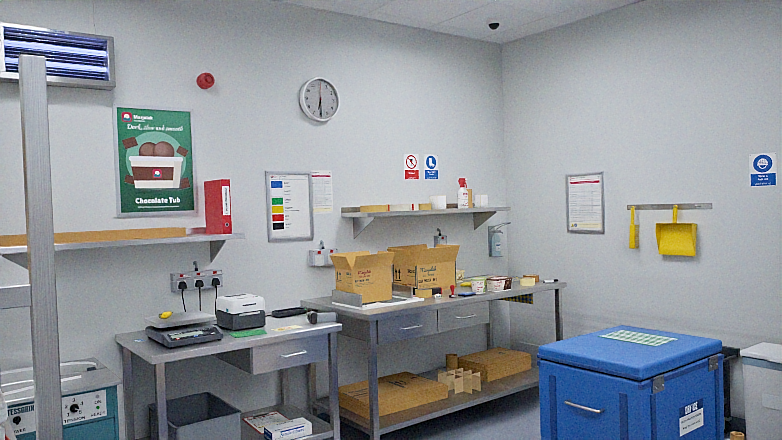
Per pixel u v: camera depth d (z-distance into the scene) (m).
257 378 3.910
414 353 4.692
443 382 4.308
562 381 2.931
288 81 4.047
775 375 3.346
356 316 3.558
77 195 3.285
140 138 3.477
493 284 4.173
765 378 3.388
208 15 3.721
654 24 4.176
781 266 3.614
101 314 3.356
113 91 3.395
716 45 3.857
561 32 4.783
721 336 3.906
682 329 4.108
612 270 4.512
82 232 3.094
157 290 3.536
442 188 4.868
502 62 5.281
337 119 4.276
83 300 3.302
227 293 3.791
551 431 2.989
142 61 3.488
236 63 3.829
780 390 3.331
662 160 4.171
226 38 3.789
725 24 3.809
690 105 4.003
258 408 3.914
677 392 2.777
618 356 2.787
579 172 4.704
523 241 5.176
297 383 4.083
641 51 4.260
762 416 3.412
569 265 4.813
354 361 4.359
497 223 5.248
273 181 3.975
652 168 4.230
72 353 3.269
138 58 3.475
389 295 3.885
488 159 5.183
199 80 3.635
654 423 2.648
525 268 5.171
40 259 0.885
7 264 1.266
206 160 3.712
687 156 4.033
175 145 3.595
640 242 4.325
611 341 3.082
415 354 4.698
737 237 3.804
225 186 3.500
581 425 2.855
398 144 4.601
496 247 5.122
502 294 4.120
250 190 3.884
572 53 4.711
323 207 4.206
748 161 3.735
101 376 2.896
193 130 3.653
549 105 4.904
